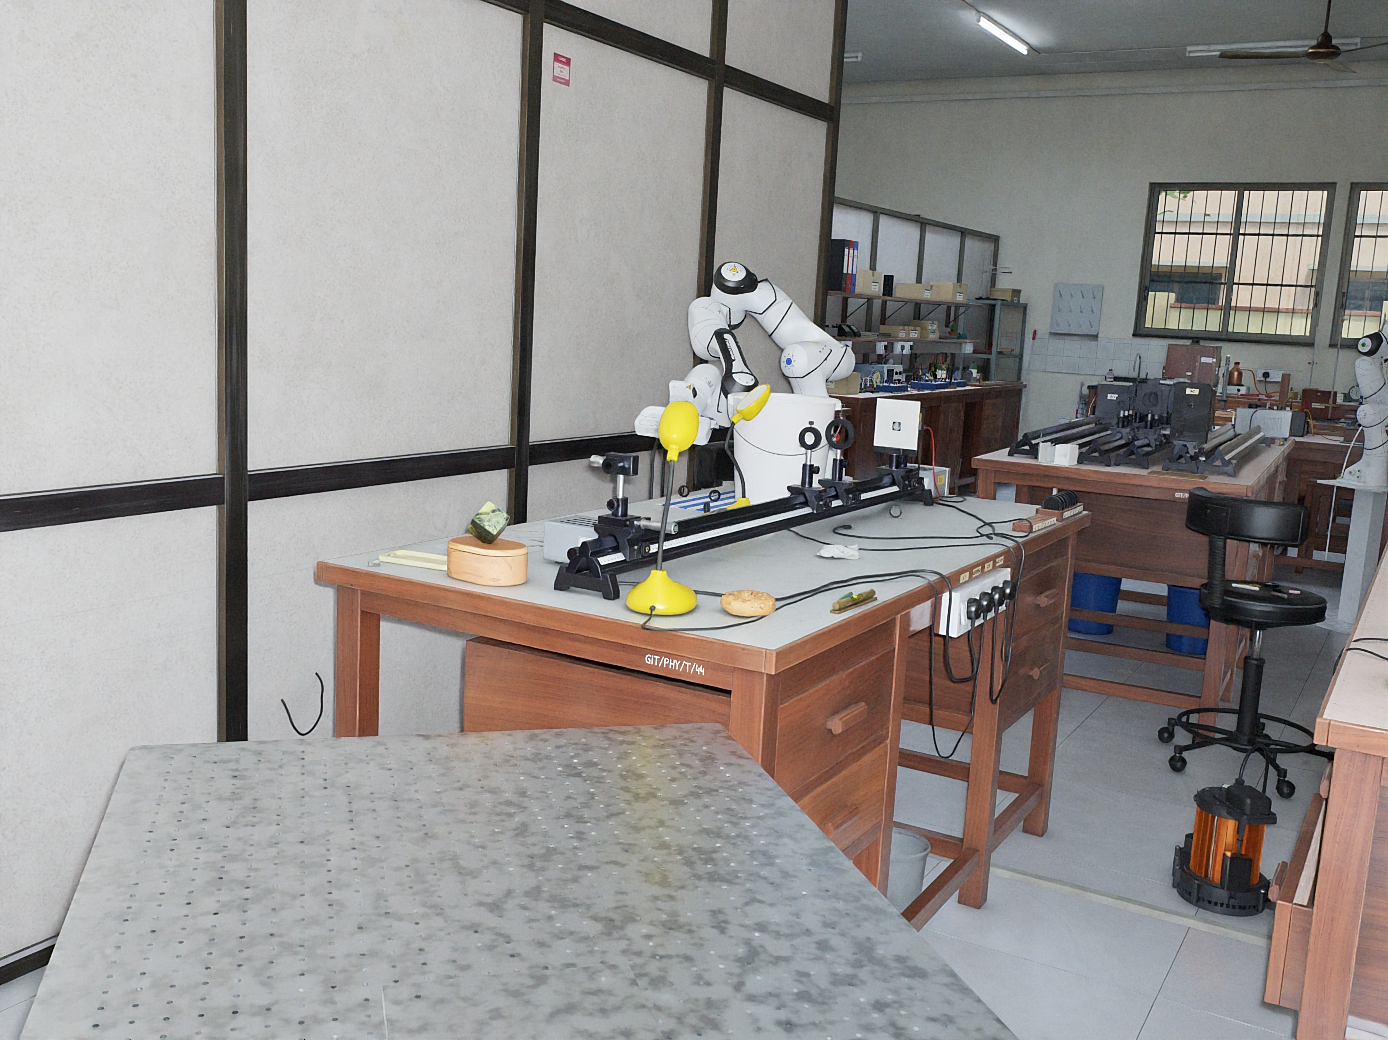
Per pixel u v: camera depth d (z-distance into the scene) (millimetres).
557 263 3801
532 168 3606
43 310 2451
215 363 2802
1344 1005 1721
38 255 2429
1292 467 7945
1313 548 7898
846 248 8700
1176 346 6302
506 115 3523
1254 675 4111
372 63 3083
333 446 3130
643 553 2186
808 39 4985
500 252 3574
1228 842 3126
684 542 2363
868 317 9895
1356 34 9764
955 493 10055
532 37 3535
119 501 2614
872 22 10205
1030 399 12359
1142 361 11805
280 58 2850
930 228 10828
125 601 2685
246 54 2741
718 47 4375
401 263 3250
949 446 9805
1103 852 3447
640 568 2387
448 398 3465
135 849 1314
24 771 2538
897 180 12776
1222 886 3087
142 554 2706
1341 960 1716
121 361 2607
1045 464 4547
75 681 2609
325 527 3141
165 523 2745
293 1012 1035
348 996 1062
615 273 4065
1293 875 1889
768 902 1271
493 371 3612
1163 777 4052
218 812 1416
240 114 2747
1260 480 4535
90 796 2673
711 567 2431
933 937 2921
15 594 2475
